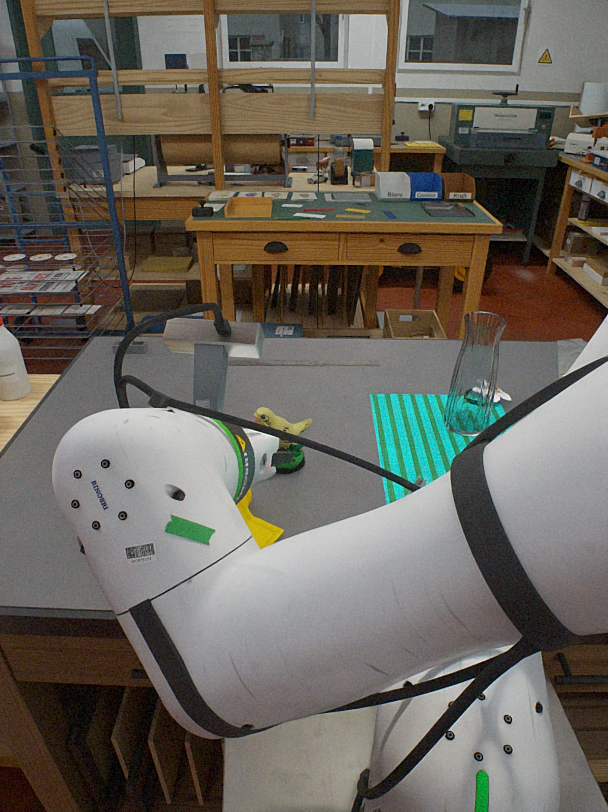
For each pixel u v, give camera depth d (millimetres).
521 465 244
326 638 287
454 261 2380
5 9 4486
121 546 337
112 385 1136
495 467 256
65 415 1040
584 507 218
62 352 3293
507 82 4718
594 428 223
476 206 2545
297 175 3202
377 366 1207
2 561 735
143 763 1193
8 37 4596
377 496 850
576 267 4241
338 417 1036
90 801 1080
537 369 1198
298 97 2644
